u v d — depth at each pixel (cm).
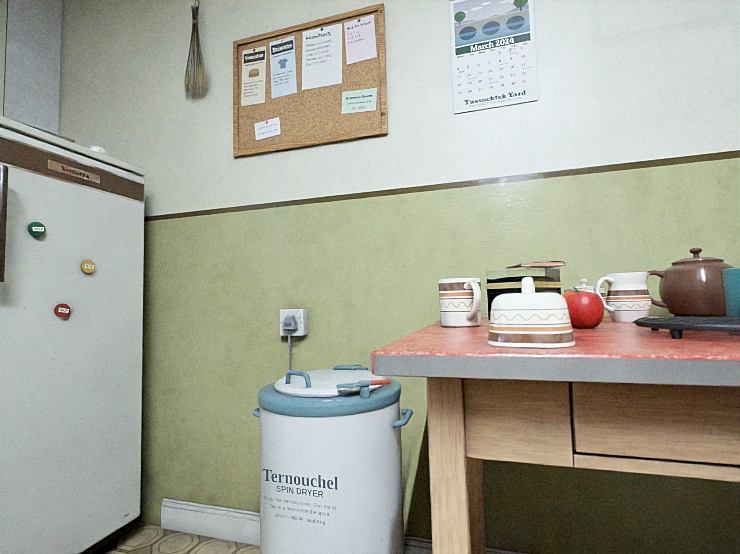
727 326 40.4
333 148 128.8
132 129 155.2
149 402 145.0
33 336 101.4
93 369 116.3
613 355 34.1
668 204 100.1
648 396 37.9
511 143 112.3
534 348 39.3
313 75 131.6
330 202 128.0
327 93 129.7
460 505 41.7
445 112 118.5
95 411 116.4
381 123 122.8
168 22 152.8
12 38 152.5
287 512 80.2
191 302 142.0
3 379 94.7
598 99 106.3
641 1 104.6
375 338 120.9
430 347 42.4
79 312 113.1
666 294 82.4
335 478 77.2
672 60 101.7
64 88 167.9
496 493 108.2
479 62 115.9
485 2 116.4
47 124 163.5
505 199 111.9
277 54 136.3
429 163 119.0
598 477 101.2
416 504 114.4
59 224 108.8
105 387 119.7
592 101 106.7
